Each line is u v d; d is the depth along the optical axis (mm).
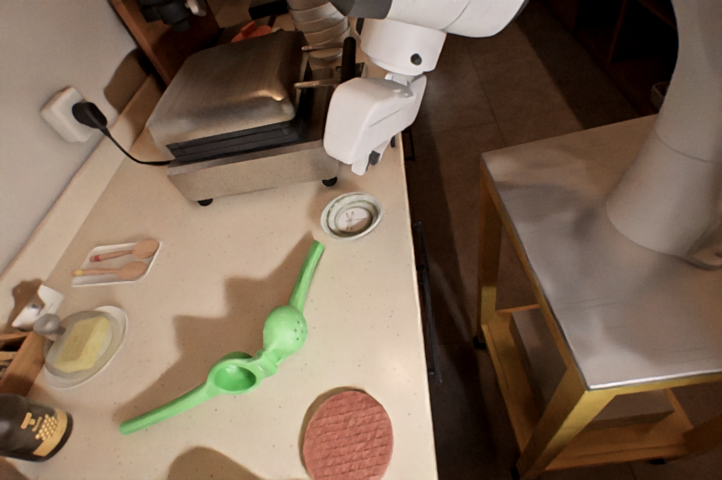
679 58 374
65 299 627
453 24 304
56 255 692
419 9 285
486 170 661
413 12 288
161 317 555
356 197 597
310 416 416
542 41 2409
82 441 460
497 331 1086
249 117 549
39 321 483
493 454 1084
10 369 507
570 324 454
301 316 453
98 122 756
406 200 592
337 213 594
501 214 630
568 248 518
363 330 467
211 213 682
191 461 415
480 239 846
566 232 535
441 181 1825
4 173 639
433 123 2130
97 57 867
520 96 2103
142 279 596
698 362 399
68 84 783
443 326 1360
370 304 488
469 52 2531
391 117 458
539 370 903
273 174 624
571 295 476
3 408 406
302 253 571
